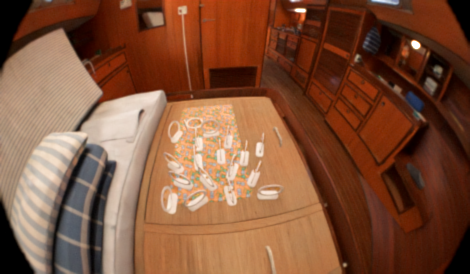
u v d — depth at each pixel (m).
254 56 1.457
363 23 0.678
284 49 2.384
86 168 0.235
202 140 0.666
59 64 0.265
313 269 0.286
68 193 0.155
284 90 2.078
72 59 0.363
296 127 0.722
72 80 0.393
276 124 0.783
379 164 0.791
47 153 0.121
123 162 0.411
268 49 3.200
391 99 0.640
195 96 0.902
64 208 0.123
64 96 0.342
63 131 0.335
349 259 0.272
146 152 0.553
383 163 0.756
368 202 0.822
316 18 1.413
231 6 0.992
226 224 0.414
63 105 0.338
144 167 0.522
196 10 1.015
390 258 0.331
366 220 0.722
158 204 0.434
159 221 0.389
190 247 0.345
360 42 0.830
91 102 0.562
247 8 1.034
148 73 1.396
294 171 0.573
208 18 1.037
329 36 1.202
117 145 0.456
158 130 0.701
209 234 0.394
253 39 1.304
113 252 0.197
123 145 0.462
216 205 0.460
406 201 0.516
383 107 0.734
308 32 1.567
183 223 0.400
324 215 0.433
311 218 0.426
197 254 0.331
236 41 1.285
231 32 1.200
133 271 0.223
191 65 1.462
